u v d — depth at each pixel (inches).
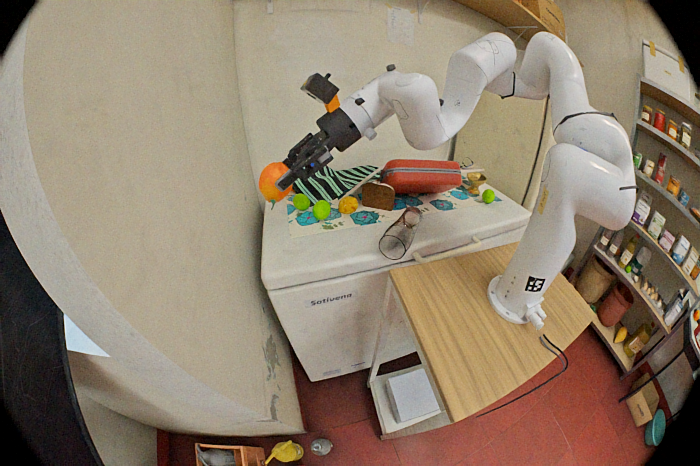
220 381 10.22
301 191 31.14
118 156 5.28
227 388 10.68
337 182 30.36
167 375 7.37
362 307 25.14
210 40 14.22
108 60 3.21
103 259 4.32
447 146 46.37
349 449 26.52
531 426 21.46
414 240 22.02
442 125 12.22
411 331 13.84
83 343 5.52
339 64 31.54
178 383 8.06
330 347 29.33
